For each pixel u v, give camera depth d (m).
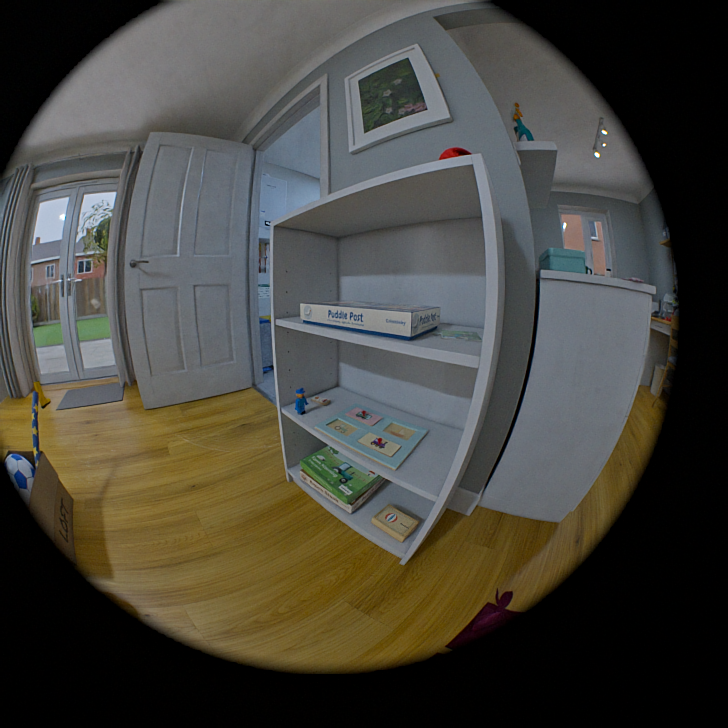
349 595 0.259
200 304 1.396
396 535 0.409
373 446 0.493
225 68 0.725
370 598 0.239
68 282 1.087
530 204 0.753
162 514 0.442
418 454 0.457
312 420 0.647
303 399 0.683
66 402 0.805
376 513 0.527
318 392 0.835
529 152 0.382
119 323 1.334
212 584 0.233
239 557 0.371
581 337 0.306
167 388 1.251
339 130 0.790
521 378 0.423
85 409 0.865
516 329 0.435
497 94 0.698
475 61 0.478
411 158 0.587
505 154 0.359
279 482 0.767
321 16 0.375
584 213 1.300
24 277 0.598
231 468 0.814
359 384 0.818
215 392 1.504
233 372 1.599
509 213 0.405
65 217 0.920
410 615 0.145
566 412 0.325
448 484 0.292
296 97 0.965
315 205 0.491
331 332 0.501
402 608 0.179
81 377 1.227
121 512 0.344
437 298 0.572
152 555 0.241
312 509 0.628
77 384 1.128
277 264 0.668
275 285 0.671
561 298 0.355
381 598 0.233
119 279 1.334
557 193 1.518
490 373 0.281
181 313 1.305
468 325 0.510
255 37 0.498
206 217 1.336
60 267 0.990
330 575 0.339
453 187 0.321
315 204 0.491
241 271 1.574
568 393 0.329
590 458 0.204
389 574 0.321
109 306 1.264
